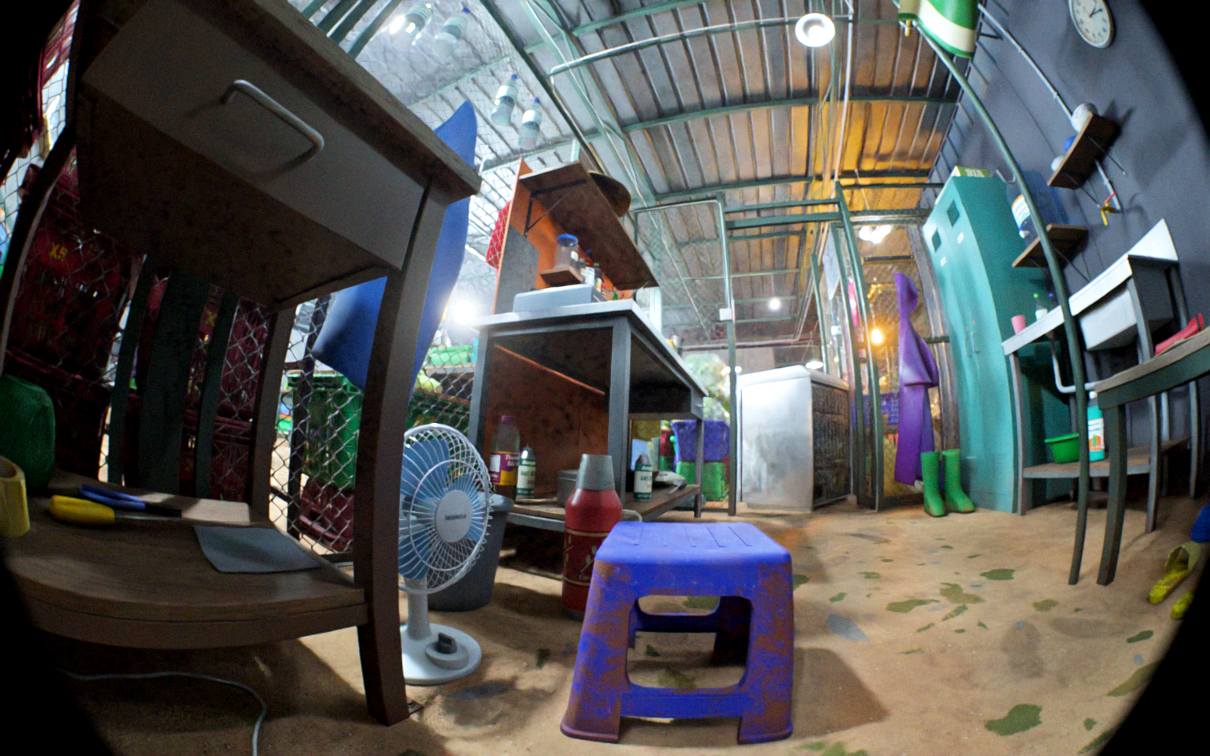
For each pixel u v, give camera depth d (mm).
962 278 1586
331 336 732
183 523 272
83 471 236
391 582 345
